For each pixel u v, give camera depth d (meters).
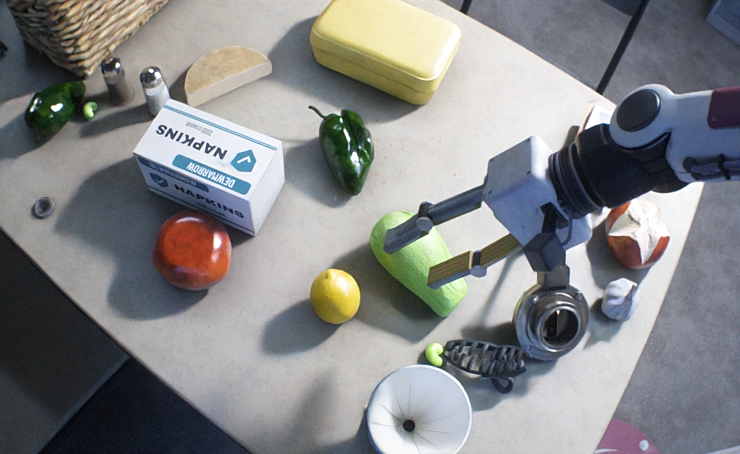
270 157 0.730
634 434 1.387
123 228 0.781
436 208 0.579
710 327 1.581
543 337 0.696
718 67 2.067
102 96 0.873
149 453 1.327
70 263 0.752
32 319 0.980
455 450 0.607
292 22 0.962
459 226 0.822
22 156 0.816
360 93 0.906
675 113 0.418
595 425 0.713
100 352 0.965
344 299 0.699
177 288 0.752
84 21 0.797
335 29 0.863
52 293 1.001
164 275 0.707
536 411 0.718
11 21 0.936
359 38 0.858
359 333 0.747
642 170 0.453
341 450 0.682
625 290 0.750
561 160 0.502
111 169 0.818
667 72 2.012
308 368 0.722
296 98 0.894
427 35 0.872
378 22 0.876
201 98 0.865
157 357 0.710
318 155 0.853
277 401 0.701
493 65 0.955
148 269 0.759
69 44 0.811
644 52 2.043
